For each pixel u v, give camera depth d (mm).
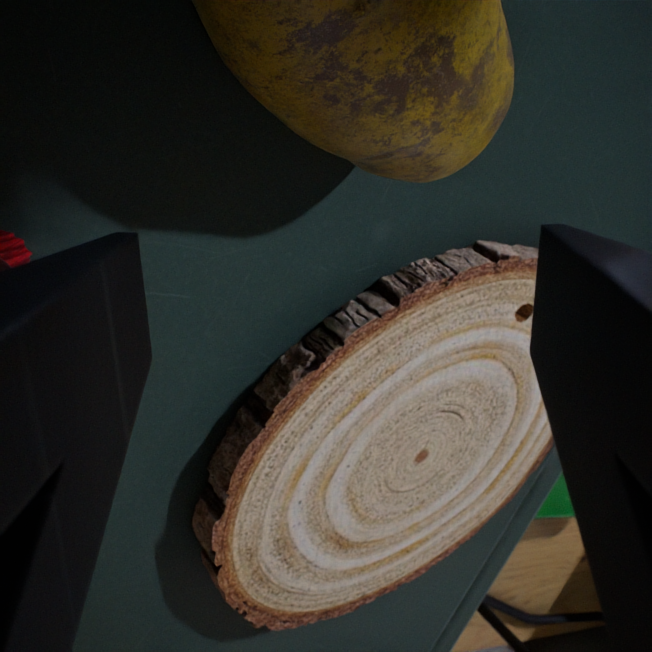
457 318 257
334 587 290
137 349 73
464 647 734
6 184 176
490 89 186
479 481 306
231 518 246
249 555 258
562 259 67
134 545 245
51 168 180
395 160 190
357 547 286
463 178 245
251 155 204
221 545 249
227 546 251
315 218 223
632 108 269
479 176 248
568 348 66
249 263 219
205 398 233
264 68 164
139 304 73
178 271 209
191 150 195
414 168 195
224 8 156
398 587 331
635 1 247
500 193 256
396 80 170
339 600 295
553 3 231
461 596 361
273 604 276
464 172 244
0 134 171
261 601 272
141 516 241
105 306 66
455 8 167
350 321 238
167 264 206
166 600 264
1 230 175
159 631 269
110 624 256
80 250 67
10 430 52
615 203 288
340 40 159
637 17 251
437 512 301
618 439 58
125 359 70
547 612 788
